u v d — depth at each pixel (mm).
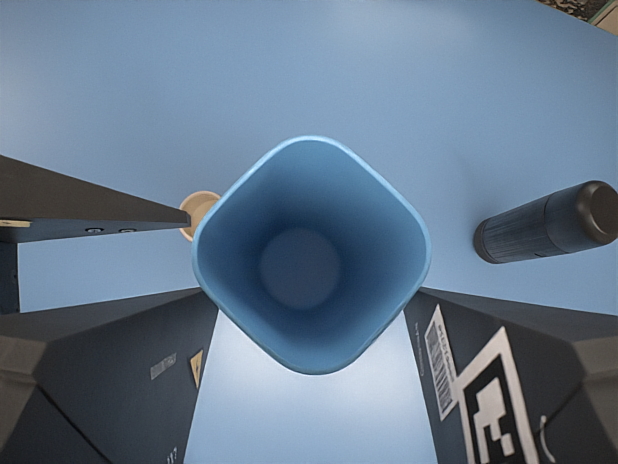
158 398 77
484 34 546
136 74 524
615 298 489
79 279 479
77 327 53
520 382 54
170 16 539
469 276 490
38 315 59
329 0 547
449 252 494
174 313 90
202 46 531
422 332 111
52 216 115
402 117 520
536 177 513
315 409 463
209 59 528
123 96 518
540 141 521
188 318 101
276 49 532
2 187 104
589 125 529
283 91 522
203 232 114
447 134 518
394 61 533
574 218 278
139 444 65
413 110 522
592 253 498
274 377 468
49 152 504
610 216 265
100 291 478
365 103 522
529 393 51
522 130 523
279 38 535
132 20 538
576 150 521
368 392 467
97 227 141
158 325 80
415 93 526
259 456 452
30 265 480
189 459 449
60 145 506
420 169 510
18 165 108
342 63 531
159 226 155
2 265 143
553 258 496
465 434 73
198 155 507
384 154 512
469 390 73
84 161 503
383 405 465
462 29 546
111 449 55
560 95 535
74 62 526
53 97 517
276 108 518
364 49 535
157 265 485
